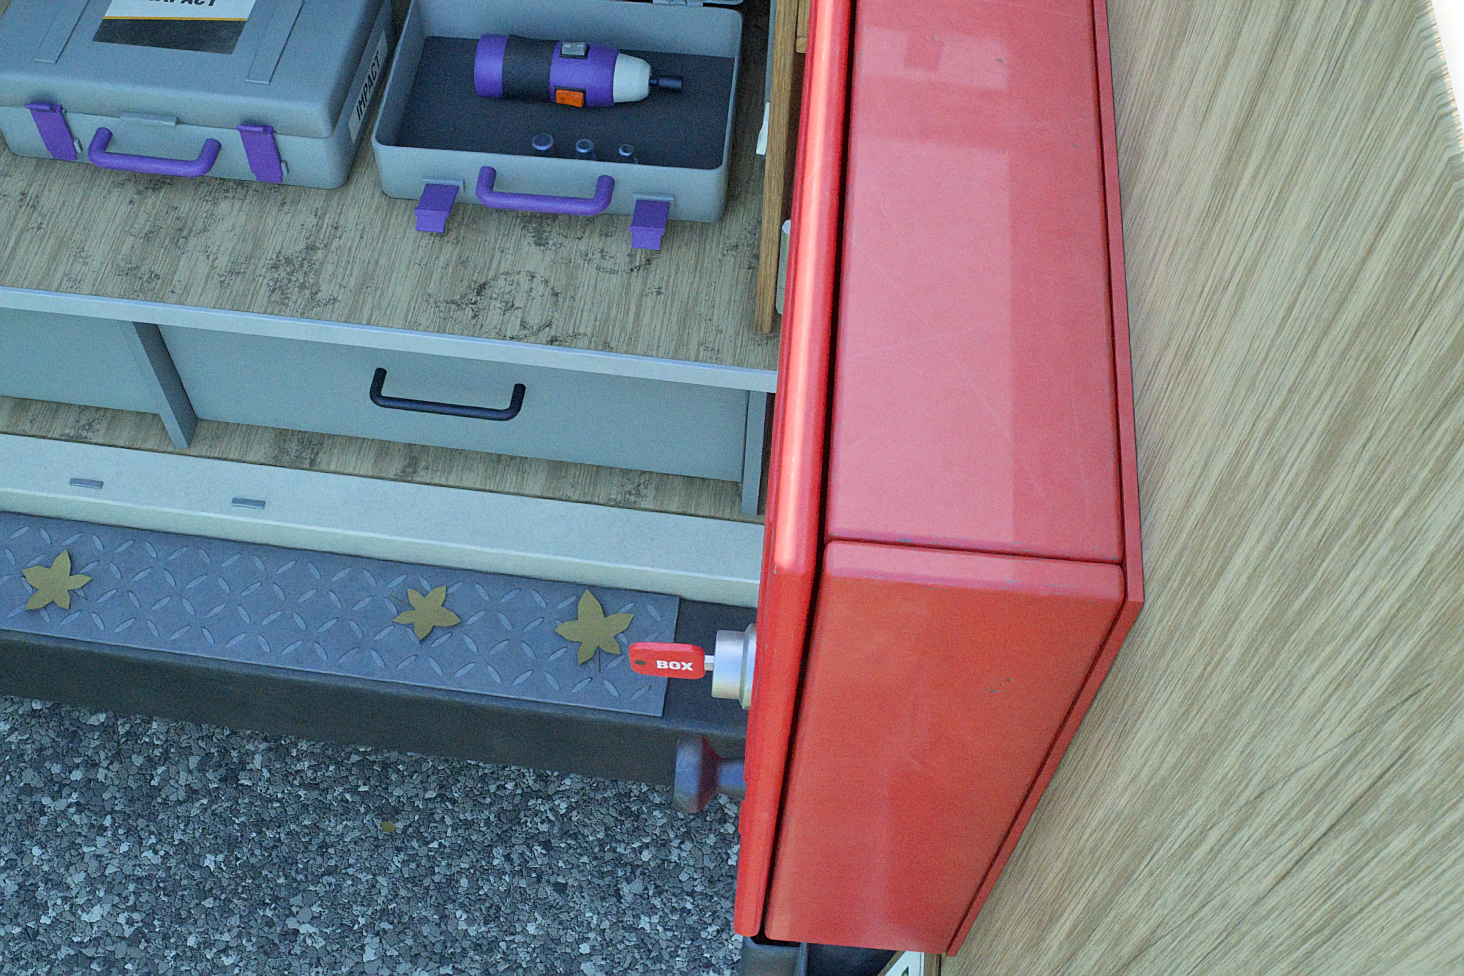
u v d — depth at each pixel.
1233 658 0.346
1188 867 0.365
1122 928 0.421
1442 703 0.237
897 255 0.491
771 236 1.368
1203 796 0.359
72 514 1.735
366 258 1.521
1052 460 0.454
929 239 0.495
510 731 1.692
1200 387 0.393
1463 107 0.252
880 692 0.492
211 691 1.709
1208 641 0.367
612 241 1.537
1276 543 0.324
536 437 1.687
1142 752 0.419
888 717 0.507
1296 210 0.328
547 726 1.668
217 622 1.677
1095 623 0.443
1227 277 0.377
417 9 1.620
